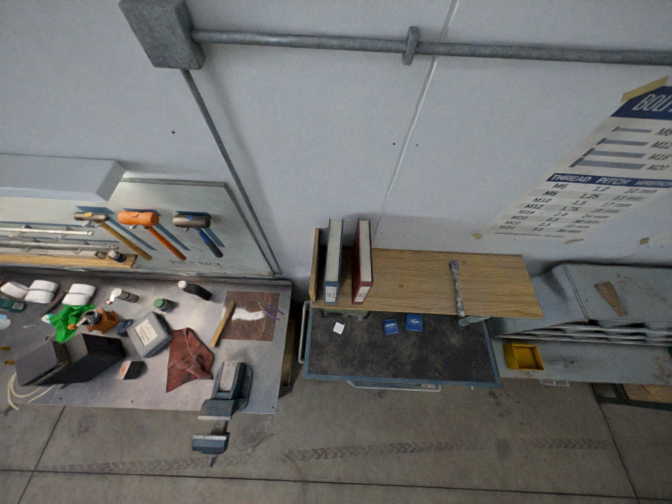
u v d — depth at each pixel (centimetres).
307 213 93.1
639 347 159.4
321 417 202.3
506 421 204.7
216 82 51.2
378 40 41.7
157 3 37.7
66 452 187.9
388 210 89.2
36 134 65.3
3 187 65.9
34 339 142.5
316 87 51.2
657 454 197.6
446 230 100.0
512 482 186.9
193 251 123.5
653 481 189.8
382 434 198.2
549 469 191.1
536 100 51.8
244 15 41.2
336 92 52.0
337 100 53.5
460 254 115.8
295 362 220.9
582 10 39.0
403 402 208.9
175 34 40.3
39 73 51.2
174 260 135.6
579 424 205.3
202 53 45.5
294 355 223.6
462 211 87.9
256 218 93.5
